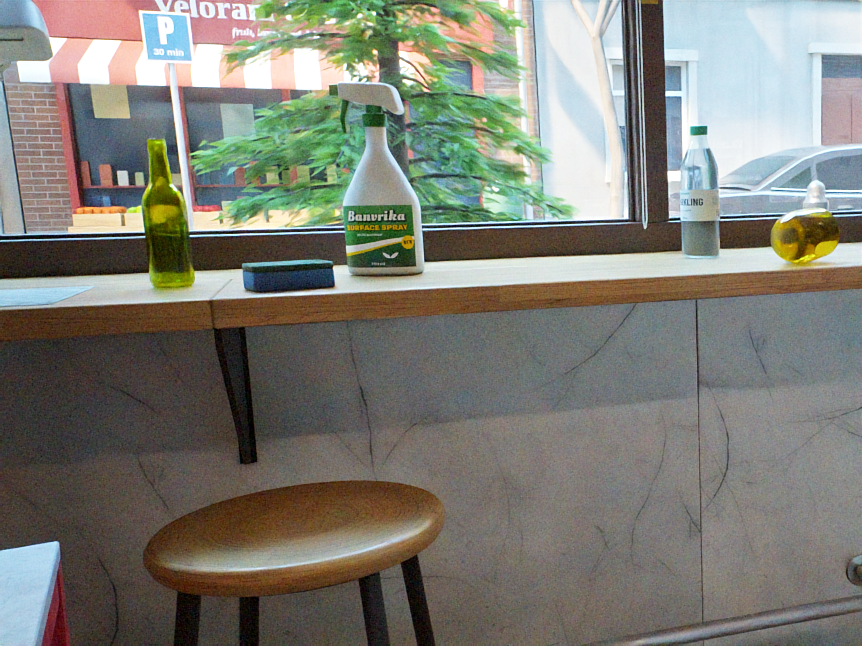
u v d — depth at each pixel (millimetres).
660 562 1708
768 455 1749
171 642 1466
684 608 1737
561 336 1591
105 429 1396
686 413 1684
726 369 1698
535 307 1297
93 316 1133
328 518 1165
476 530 1591
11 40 1293
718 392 1699
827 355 1760
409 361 1517
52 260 1511
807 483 1784
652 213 1811
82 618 1423
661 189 1810
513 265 1569
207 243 1575
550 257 1725
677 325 1655
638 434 1660
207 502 1453
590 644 1543
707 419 1699
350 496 1242
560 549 1644
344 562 1040
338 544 1076
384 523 1139
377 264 1417
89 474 1398
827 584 1828
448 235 1694
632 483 1670
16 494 1374
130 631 1445
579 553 1656
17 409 1359
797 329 1732
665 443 1679
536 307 1298
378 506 1200
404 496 1234
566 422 1615
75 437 1386
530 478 1608
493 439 1579
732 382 1705
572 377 1607
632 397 1647
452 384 1544
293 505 1215
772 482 1759
